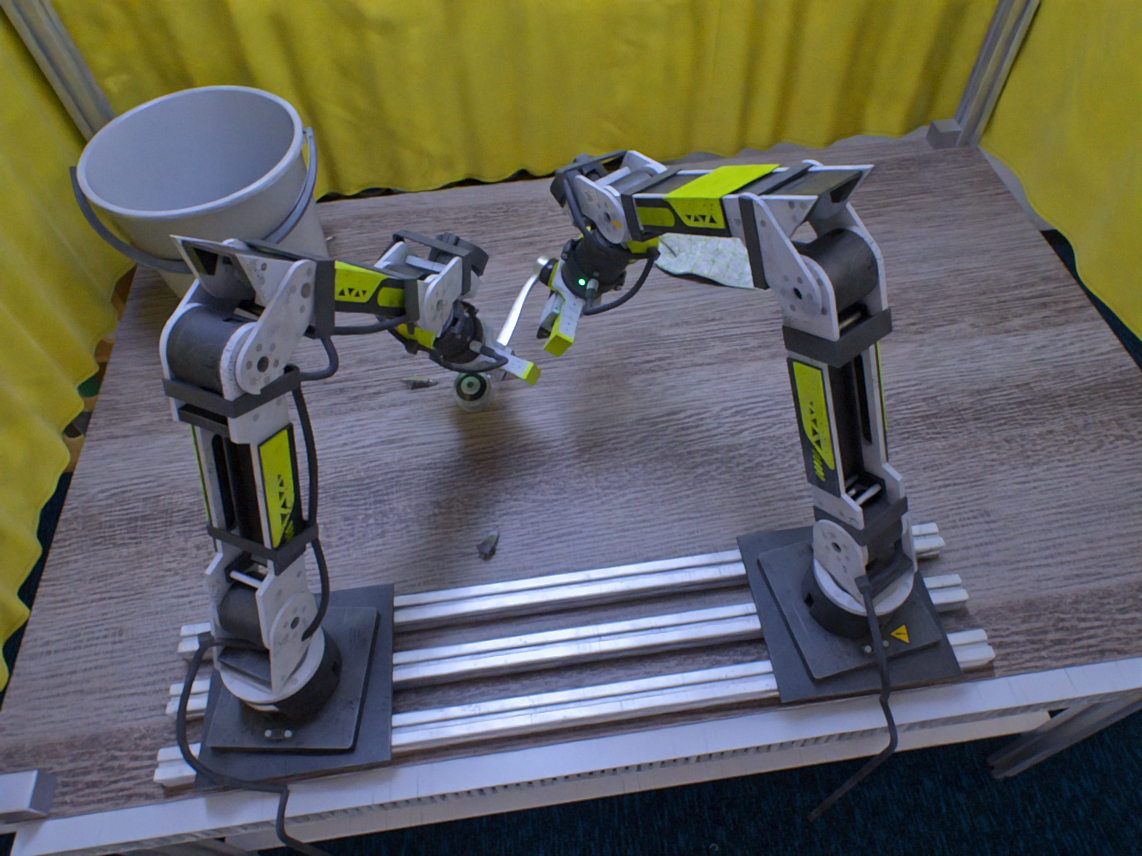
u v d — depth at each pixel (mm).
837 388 669
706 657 828
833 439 640
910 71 1267
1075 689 800
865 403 674
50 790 761
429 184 1304
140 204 1079
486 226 1253
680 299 1144
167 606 880
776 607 821
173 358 532
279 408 584
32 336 992
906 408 1015
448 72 1174
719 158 1961
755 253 589
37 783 744
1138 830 1421
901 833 1429
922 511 924
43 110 1069
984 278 1151
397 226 1259
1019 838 1419
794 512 928
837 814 1451
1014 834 1423
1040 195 1219
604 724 790
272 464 588
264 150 1131
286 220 998
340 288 602
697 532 916
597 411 1026
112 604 884
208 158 1133
